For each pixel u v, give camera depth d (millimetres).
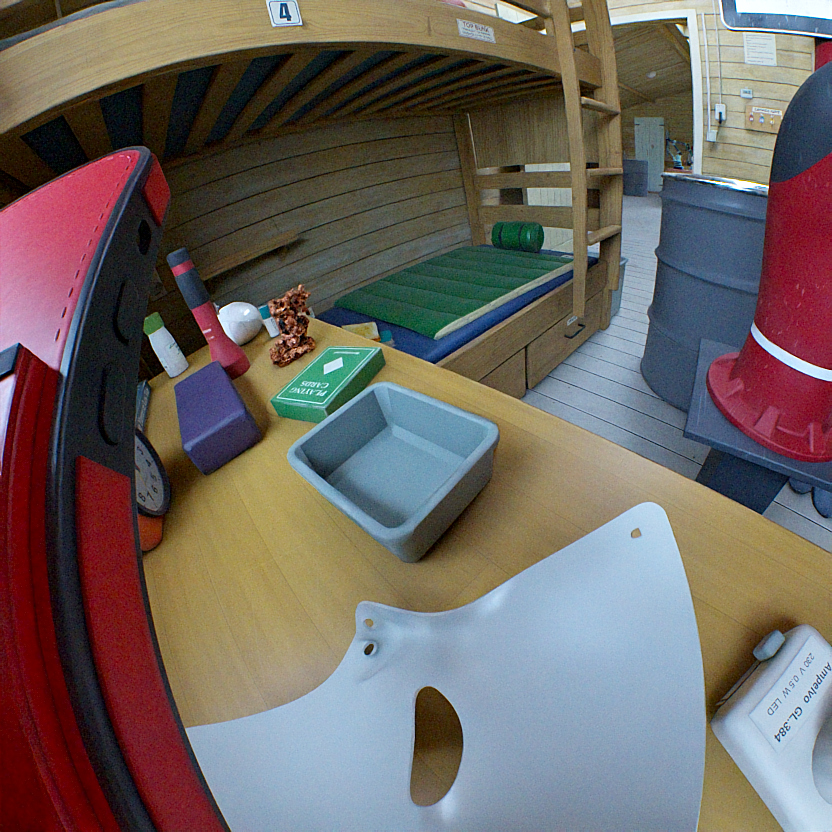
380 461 224
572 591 98
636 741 57
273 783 72
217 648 141
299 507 210
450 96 1145
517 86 1049
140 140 565
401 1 426
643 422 1192
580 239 1150
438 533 168
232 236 1185
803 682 59
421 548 160
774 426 260
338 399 269
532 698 84
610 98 959
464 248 1857
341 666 123
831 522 654
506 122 1436
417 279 1548
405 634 133
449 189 1799
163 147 672
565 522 168
